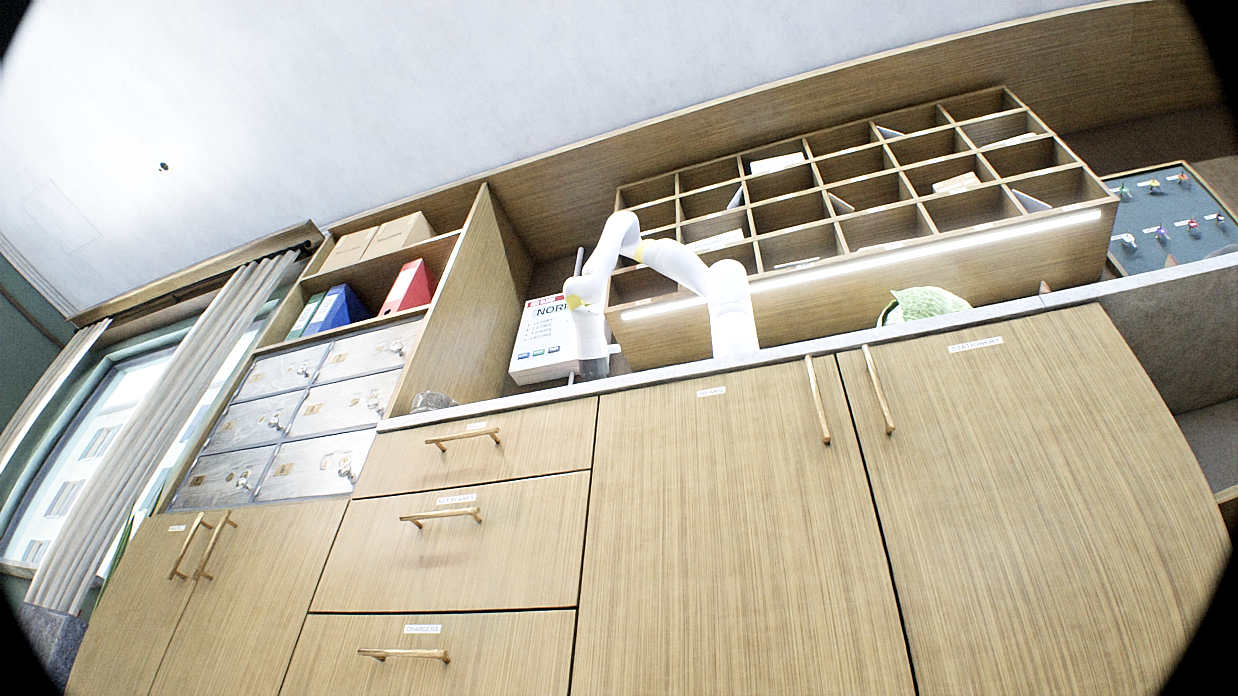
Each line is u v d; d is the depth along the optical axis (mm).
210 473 1488
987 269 1380
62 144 3097
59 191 3349
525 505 1014
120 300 3526
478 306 1866
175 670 1008
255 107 2913
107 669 1063
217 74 2783
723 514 872
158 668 1026
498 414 1201
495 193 2146
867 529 779
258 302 2741
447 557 994
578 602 861
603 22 2537
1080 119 1751
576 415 1121
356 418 1424
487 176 2097
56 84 2807
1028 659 597
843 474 848
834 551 775
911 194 1476
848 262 1398
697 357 1681
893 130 1798
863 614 705
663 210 1892
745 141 1932
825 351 1013
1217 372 980
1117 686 532
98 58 2708
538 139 2968
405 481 1159
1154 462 679
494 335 1928
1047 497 712
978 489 757
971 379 875
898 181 1579
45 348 3942
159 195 3352
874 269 1409
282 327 1987
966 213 1452
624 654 777
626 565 870
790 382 998
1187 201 1399
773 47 2558
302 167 3169
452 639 879
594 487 989
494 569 944
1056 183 1363
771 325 1569
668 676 736
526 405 1187
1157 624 553
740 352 1124
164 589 1181
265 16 2569
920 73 1716
